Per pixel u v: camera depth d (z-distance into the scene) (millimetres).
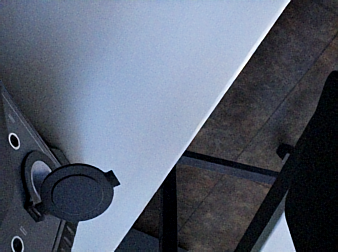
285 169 405
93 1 224
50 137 274
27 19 229
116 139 275
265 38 1177
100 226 322
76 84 252
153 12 227
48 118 266
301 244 66
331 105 59
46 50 240
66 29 232
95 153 282
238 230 1622
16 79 250
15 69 247
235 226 1609
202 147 1396
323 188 59
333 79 59
